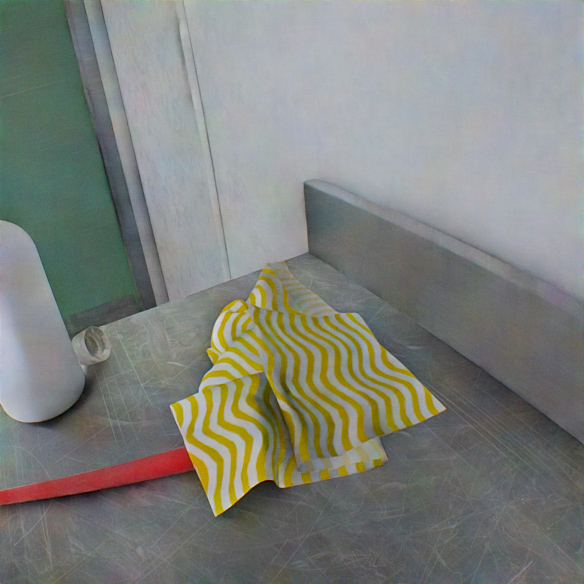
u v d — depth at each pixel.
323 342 0.411
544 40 0.229
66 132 1.440
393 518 0.264
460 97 0.319
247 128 0.707
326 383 0.374
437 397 0.345
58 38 1.308
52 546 0.293
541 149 0.265
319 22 0.448
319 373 0.383
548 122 0.251
